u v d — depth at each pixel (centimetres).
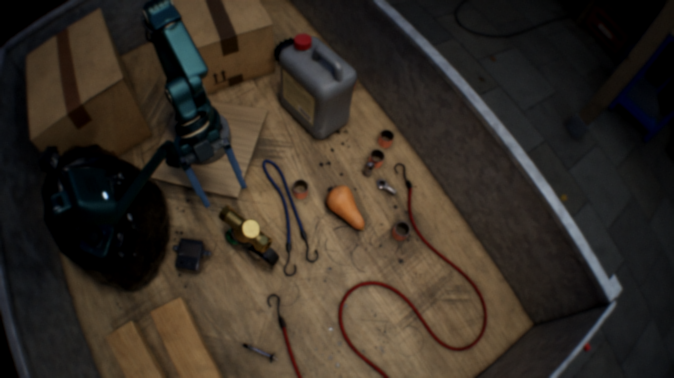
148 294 81.5
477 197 89.2
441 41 200.9
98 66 77.9
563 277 70.9
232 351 78.7
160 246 81.1
